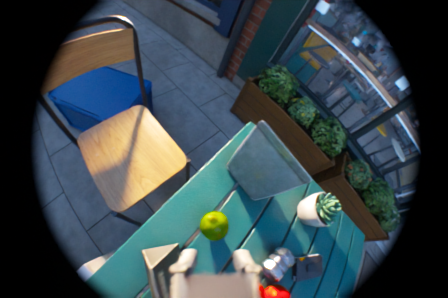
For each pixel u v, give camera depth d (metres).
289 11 0.880
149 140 0.581
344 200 1.069
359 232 0.393
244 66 1.440
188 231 0.258
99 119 0.668
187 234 0.255
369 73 0.863
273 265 0.234
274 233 0.308
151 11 1.731
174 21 1.603
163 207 0.263
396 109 0.756
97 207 0.730
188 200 0.285
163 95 1.266
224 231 0.229
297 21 0.907
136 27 1.658
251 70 1.417
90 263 0.241
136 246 0.215
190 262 0.104
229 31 1.265
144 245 0.221
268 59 1.237
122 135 0.549
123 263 0.194
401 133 3.963
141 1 1.720
